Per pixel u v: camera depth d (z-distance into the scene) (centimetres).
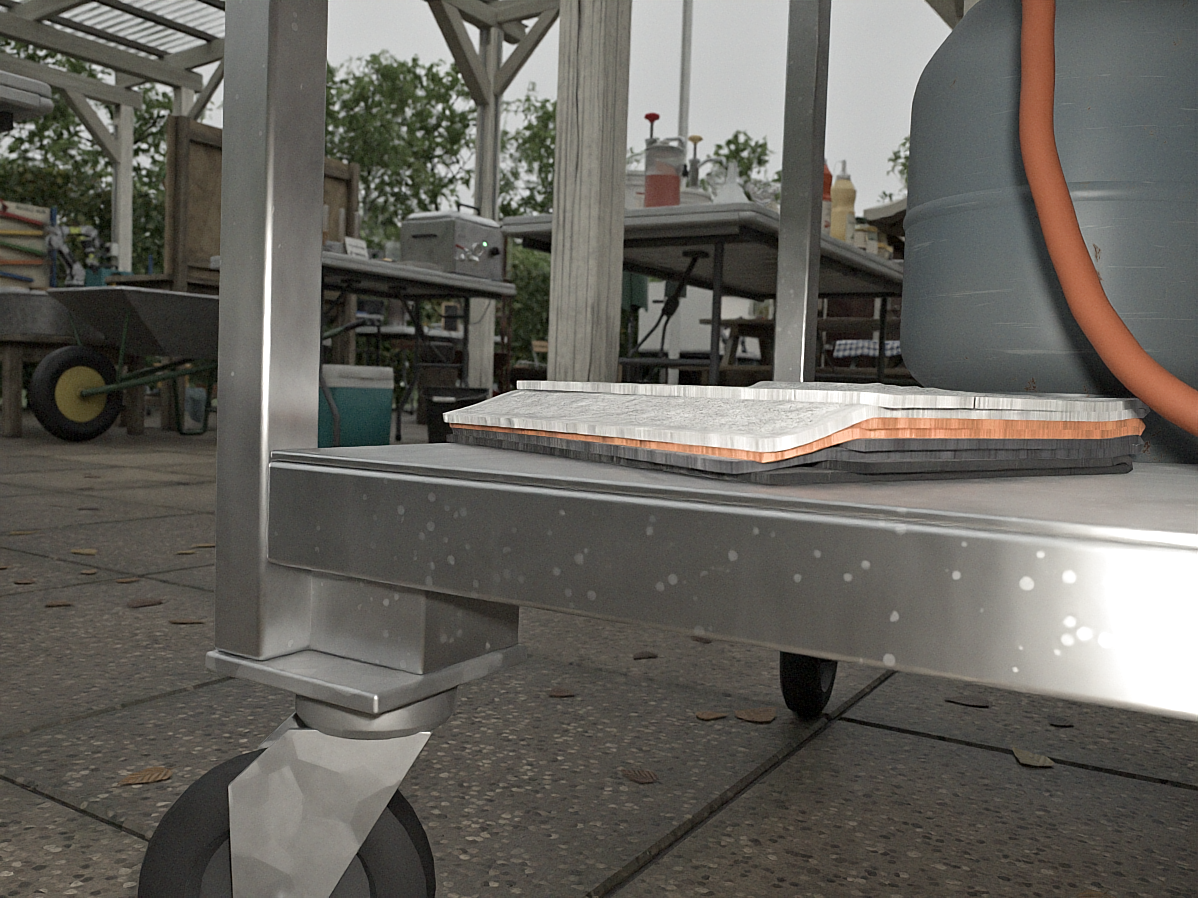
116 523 193.1
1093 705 98.1
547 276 1197.2
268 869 42.0
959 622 27.0
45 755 75.6
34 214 651.4
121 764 74.5
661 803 71.3
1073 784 77.5
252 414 40.8
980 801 73.7
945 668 27.2
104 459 331.9
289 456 40.0
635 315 1475.2
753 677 104.0
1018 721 92.4
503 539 34.6
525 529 34.1
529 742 82.6
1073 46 53.0
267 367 40.4
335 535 38.7
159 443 415.7
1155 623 24.6
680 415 39.0
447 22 512.2
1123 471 44.7
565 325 181.3
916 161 62.0
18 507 209.7
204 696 91.1
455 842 64.0
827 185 300.7
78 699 89.0
